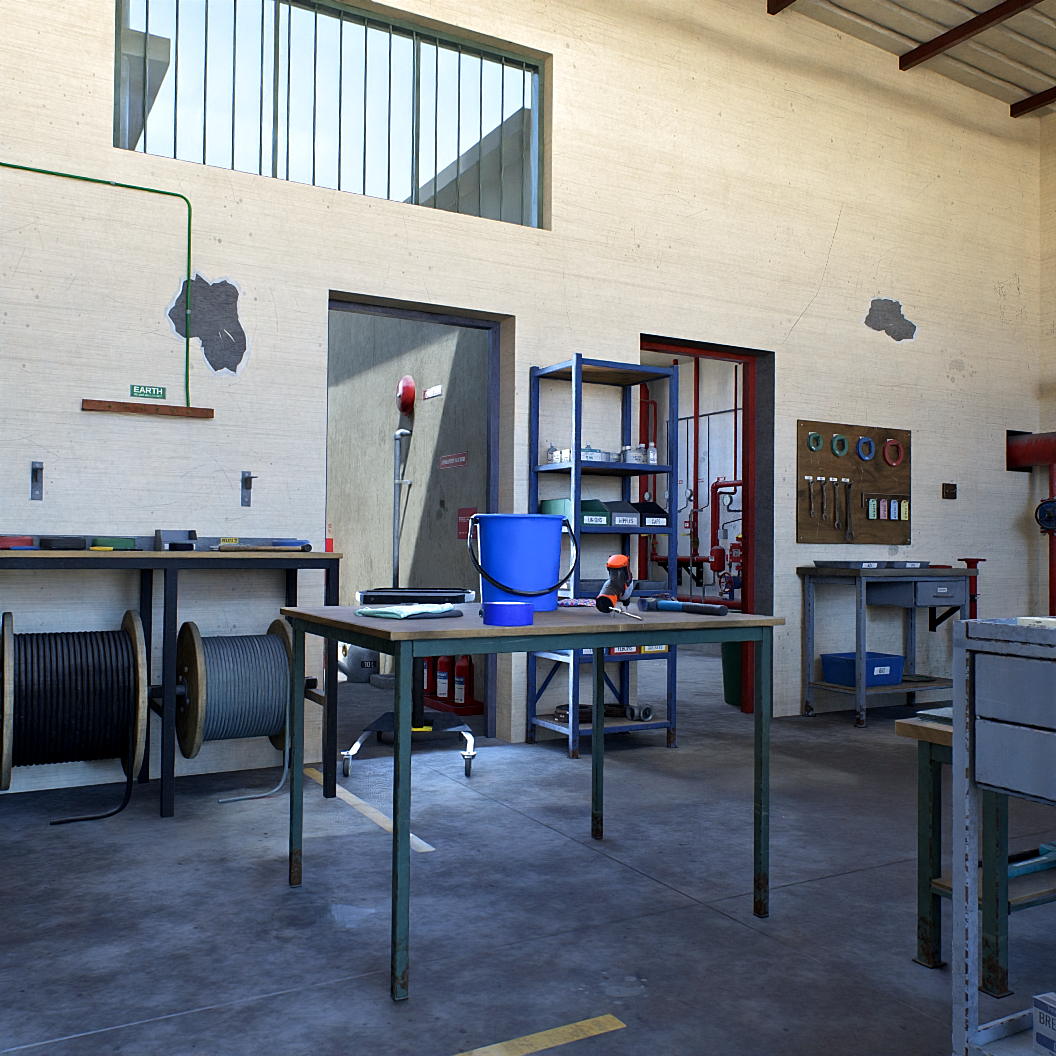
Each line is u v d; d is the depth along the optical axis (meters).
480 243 4.788
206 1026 1.965
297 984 2.157
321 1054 1.861
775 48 5.734
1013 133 6.789
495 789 3.910
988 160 6.657
